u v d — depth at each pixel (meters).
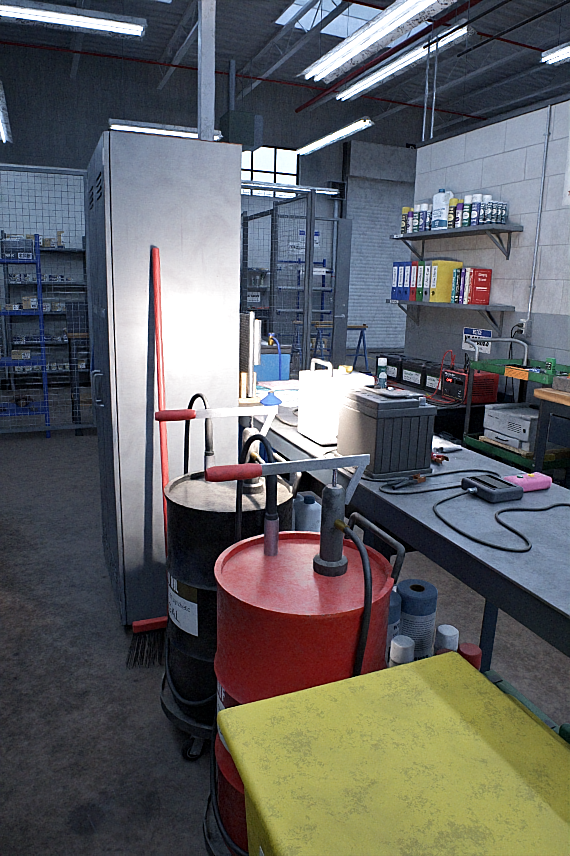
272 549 1.278
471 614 2.478
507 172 3.750
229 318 2.105
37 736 1.725
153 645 2.075
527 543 1.083
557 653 2.209
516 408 3.421
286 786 0.762
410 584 1.742
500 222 3.695
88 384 7.740
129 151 1.853
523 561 1.009
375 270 12.888
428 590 1.709
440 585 2.721
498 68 10.131
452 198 3.968
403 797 0.748
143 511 2.145
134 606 2.216
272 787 0.760
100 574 2.731
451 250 4.329
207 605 1.559
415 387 4.350
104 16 3.726
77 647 2.172
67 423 5.601
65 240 7.403
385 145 12.099
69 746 1.693
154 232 1.940
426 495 1.327
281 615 1.035
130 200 1.888
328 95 10.696
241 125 9.079
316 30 7.834
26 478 4.017
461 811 0.727
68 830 1.418
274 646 1.059
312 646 1.049
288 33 9.034
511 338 3.607
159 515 2.172
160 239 1.952
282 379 3.133
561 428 2.625
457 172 4.199
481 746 0.837
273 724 0.875
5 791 1.522
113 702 1.889
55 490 3.806
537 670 2.106
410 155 12.366
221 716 0.892
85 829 1.424
